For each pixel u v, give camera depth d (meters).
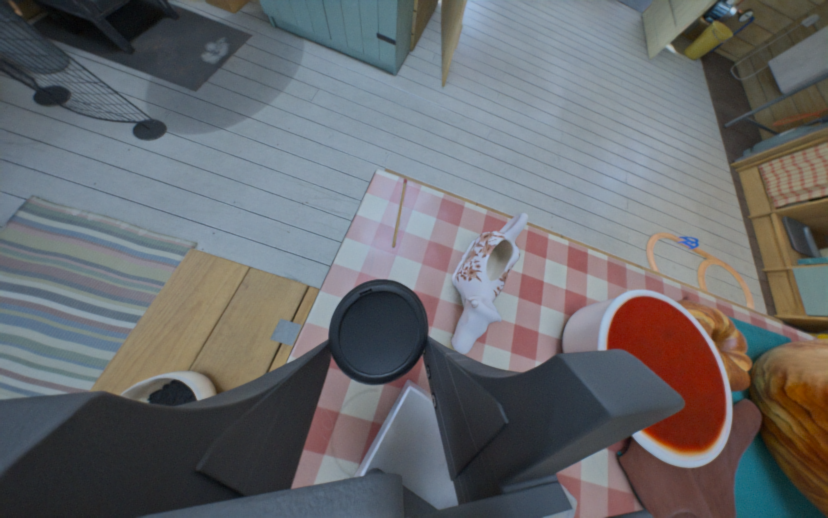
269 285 0.468
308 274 0.906
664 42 1.880
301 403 0.082
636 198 1.418
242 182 0.967
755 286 1.390
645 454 0.216
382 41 1.152
